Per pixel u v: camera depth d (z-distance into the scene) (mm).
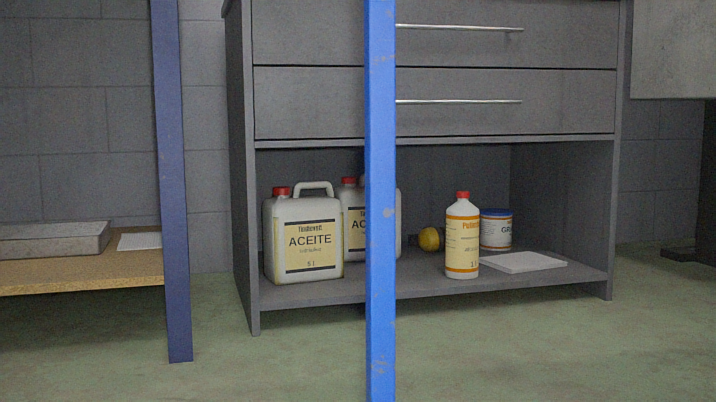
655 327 1516
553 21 1570
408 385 1215
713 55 1649
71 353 1383
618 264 2131
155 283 1339
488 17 1525
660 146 2450
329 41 1434
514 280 1651
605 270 1722
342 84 1455
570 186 1864
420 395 1171
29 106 1860
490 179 2197
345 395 1174
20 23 1824
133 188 1969
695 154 2498
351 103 1467
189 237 2034
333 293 1550
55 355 1372
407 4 1469
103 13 1878
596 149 1737
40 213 1909
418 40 1487
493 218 1981
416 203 2139
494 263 1781
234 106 1677
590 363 1308
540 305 1698
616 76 1641
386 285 605
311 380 1241
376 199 591
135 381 1239
